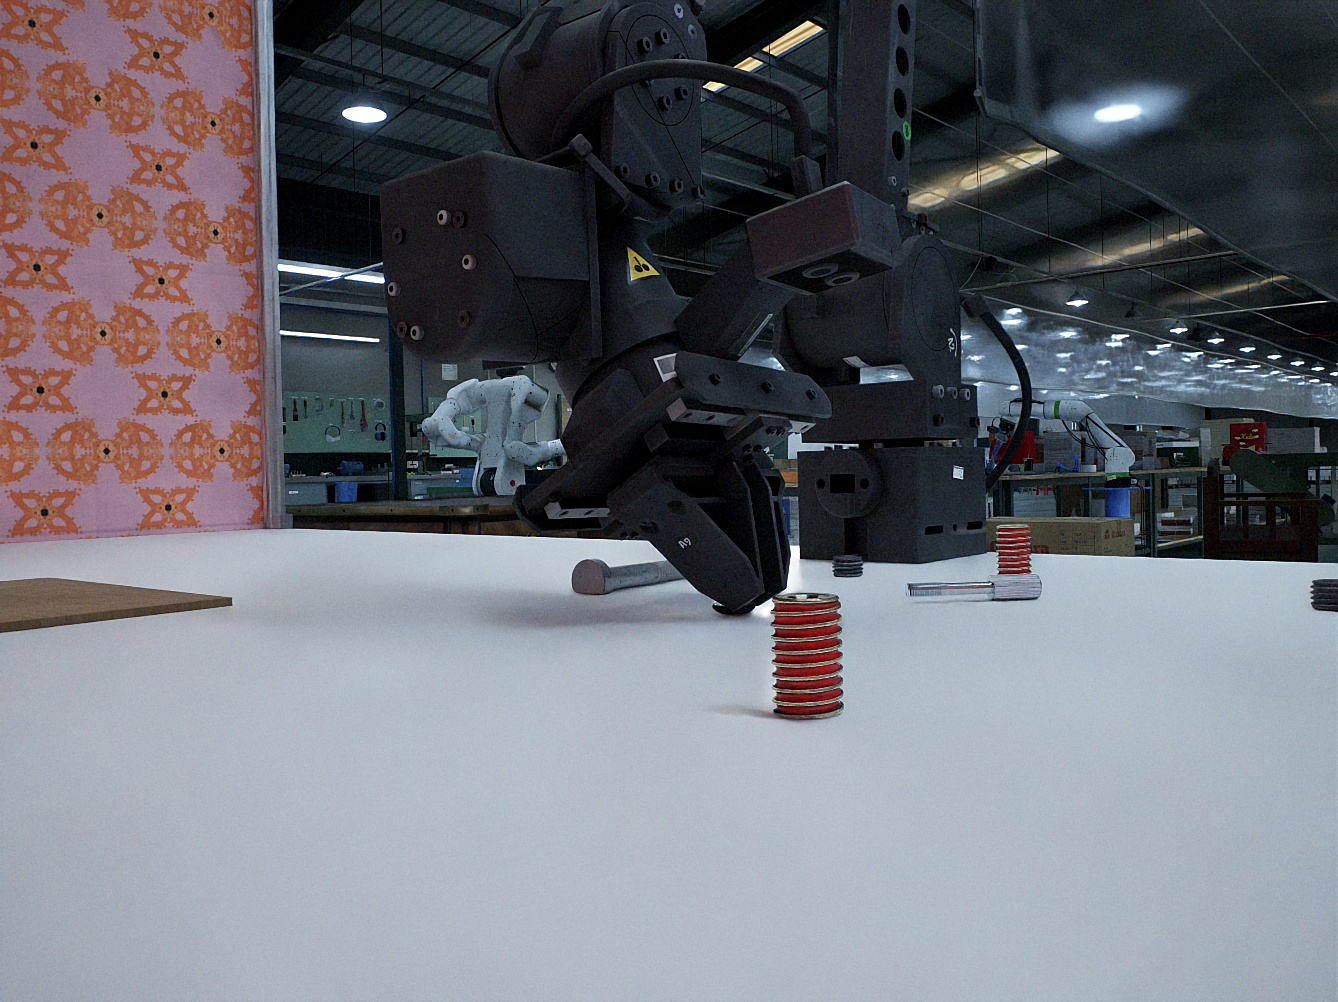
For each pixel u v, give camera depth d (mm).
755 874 141
